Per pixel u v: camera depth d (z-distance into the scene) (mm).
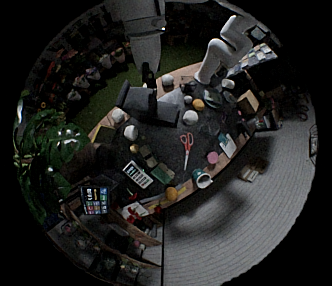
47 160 81
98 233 759
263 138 949
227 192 847
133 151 435
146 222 901
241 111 454
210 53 227
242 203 532
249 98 340
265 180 472
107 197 310
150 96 243
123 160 455
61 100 795
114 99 1371
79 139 192
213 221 598
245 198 553
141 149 375
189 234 593
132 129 401
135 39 69
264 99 375
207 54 246
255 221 234
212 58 248
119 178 454
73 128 183
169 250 447
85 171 315
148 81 161
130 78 1364
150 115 294
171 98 455
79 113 1376
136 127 455
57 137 125
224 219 530
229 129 454
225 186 970
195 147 454
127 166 406
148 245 551
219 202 802
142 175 413
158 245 551
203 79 424
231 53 154
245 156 1111
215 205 803
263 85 1365
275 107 643
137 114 309
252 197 481
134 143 455
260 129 1117
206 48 1372
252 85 444
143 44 79
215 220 593
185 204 1189
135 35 64
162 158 454
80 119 1363
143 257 375
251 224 244
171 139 455
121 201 454
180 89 456
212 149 454
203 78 416
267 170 527
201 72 381
